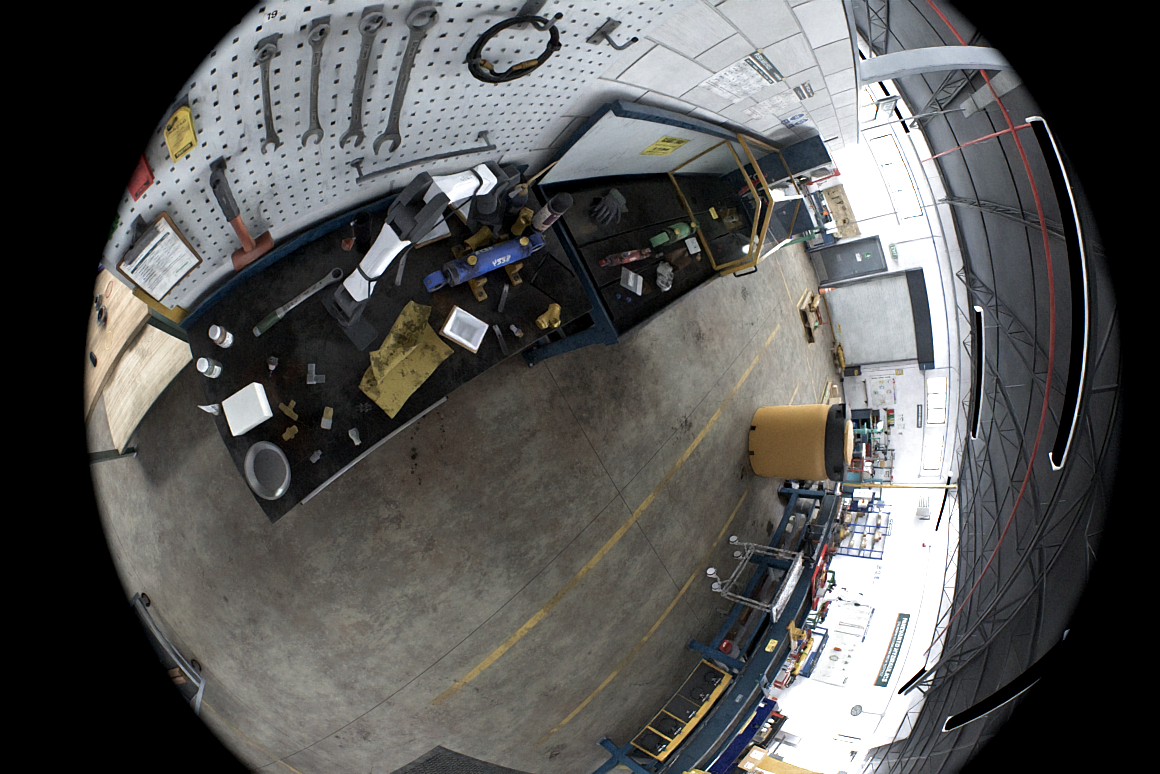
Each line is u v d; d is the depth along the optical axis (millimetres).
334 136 339
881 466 7978
